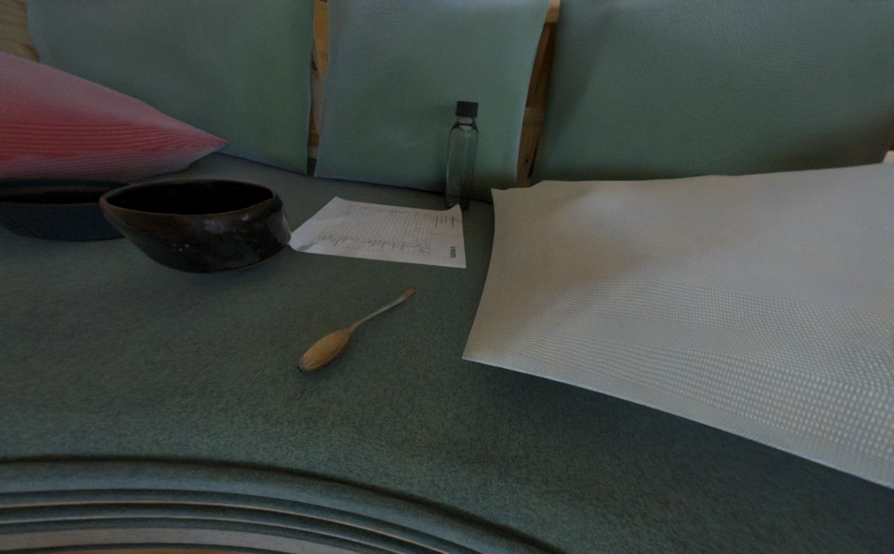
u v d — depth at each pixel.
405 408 0.182
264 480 0.155
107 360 0.204
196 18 0.555
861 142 0.470
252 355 0.209
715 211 0.239
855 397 0.147
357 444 0.164
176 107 0.577
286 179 0.573
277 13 0.579
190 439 0.168
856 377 0.147
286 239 0.295
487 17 0.516
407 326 0.245
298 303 0.259
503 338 0.172
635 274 0.174
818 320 0.157
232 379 0.193
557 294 0.186
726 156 0.476
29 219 0.292
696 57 0.466
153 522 0.230
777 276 0.174
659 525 0.152
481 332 0.180
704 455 0.184
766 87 0.458
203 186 0.295
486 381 0.205
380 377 0.199
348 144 0.557
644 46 0.486
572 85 0.519
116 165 0.421
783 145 0.471
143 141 0.448
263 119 0.574
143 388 0.188
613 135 0.490
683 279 0.168
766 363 0.149
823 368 0.149
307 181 0.580
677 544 0.149
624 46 0.494
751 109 0.463
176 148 0.484
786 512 0.170
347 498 0.150
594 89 0.493
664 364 0.156
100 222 0.308
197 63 0.552
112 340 0.217
